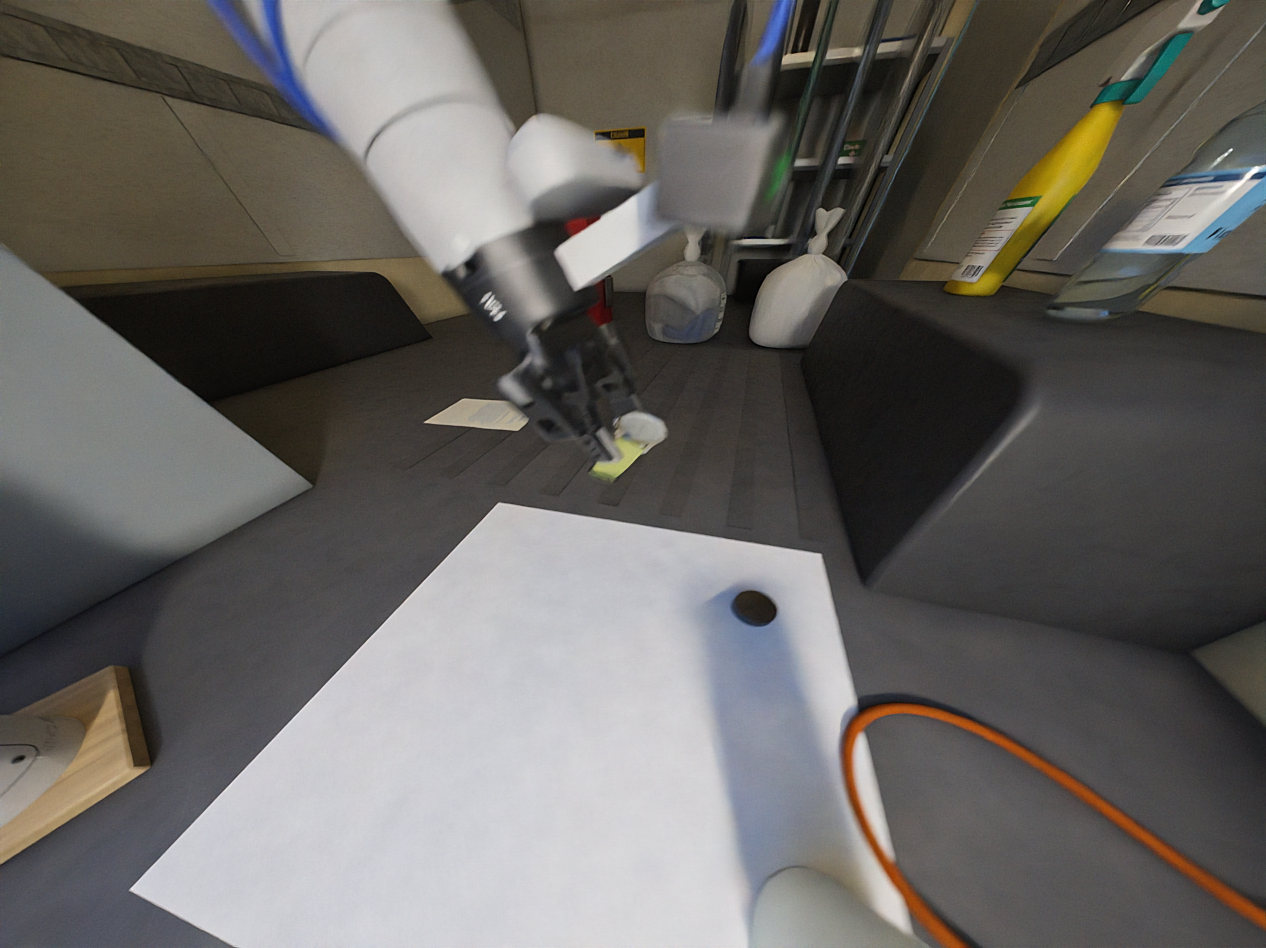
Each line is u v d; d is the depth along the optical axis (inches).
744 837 7.89
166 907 7.10
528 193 4.61
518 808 8.31
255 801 8.44
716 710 10.03
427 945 6.69
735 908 7.05
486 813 8.24
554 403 7.19
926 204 47.44
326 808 8.33
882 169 58.21
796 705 10.12
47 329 10.72
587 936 6.77
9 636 11.48
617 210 5.37
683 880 7.36
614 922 6.91
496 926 6.88
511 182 5.19
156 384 13.05
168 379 13.30
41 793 8.22
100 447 12.22
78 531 12.24
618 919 6.94
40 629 12.02
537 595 13.33
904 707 9.85
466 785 8.67
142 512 13.55
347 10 4.10
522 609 12.83
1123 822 7.90
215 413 14.79
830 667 11.02
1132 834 7.83
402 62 4.43
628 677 10.80
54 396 11.12
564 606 12.92
